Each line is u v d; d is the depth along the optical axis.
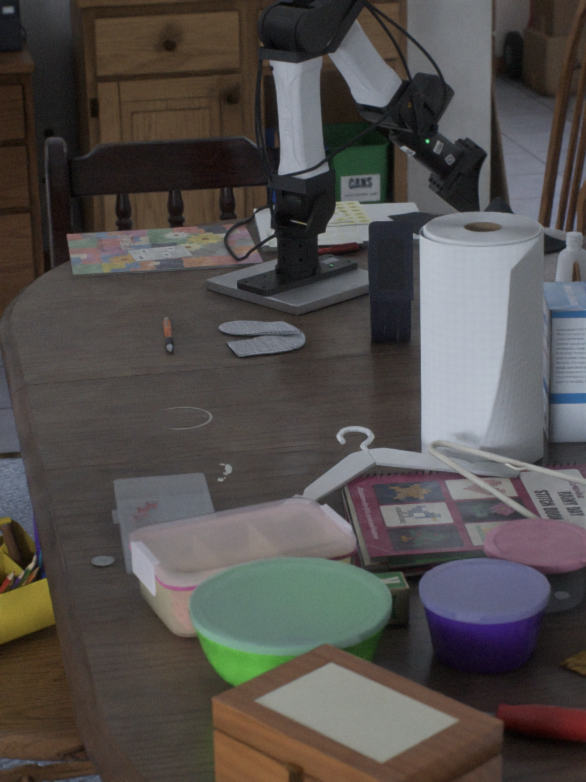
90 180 3.639
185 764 1.704
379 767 1.511
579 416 2.376
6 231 5.026
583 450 2.364
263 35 2.875
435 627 1.849
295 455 2.369
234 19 5.174
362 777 1.505
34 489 2.312
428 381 2.302
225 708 1.609
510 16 8.339
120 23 5.118
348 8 2.877
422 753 1.529
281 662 1.735
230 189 3.683
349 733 1.562
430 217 3.344
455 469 2.173
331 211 2.958
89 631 1.945
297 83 2.868
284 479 2.300
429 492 2.188
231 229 3.297
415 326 2.820
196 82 5.211
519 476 2.225
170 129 5.242
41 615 2.610
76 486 2.294
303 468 2.330
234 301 2.950
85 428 2.469
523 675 1.841
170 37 5.156
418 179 5.858
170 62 5.179
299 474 2.313
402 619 1.940
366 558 2.055
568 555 1.949
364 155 5.419
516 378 2.219
